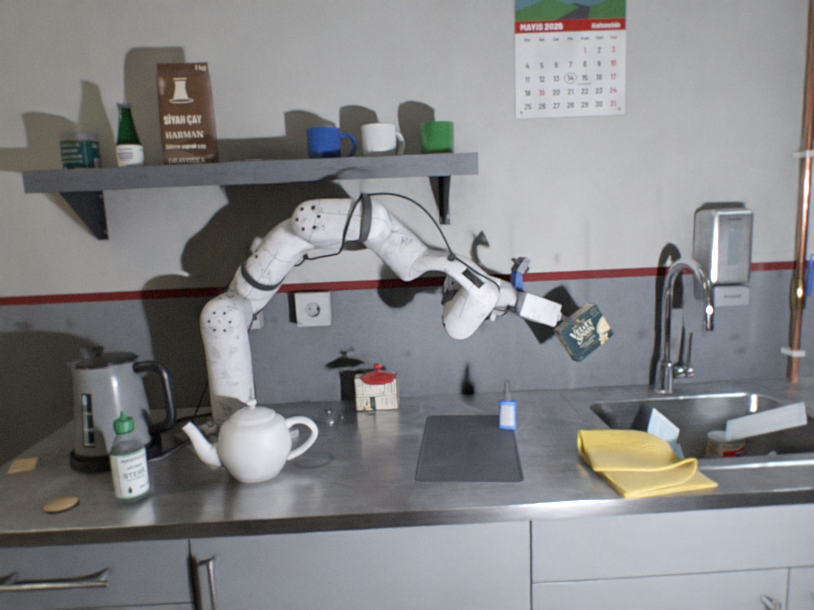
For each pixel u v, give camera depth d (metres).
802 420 1.262
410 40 1.401
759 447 1.430
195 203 1.446
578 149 1.453
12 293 1.468
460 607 1.018
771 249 1.507
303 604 1.008
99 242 1.454
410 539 0.995
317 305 1.462
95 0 1.366
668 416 1.436
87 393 1.138
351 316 1.503
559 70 1.418
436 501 0.971
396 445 1.216
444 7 1.391
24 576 0.985
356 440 1.252
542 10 1.395
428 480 1.047
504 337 1.524
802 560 1.023
